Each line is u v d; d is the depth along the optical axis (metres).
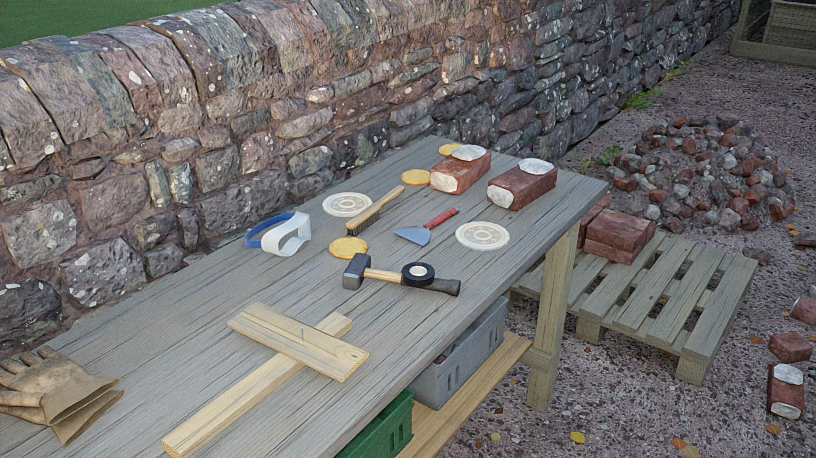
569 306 2.648
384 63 2.545
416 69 2.727
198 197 2.019
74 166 1.651
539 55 3.604
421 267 1.529
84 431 1.164
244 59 1.971
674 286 2.785
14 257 1.590
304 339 1.324
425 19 2.671
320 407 1.214
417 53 2.687
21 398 1.171
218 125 1.990
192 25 1.888
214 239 2.124
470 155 2.008
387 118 2.670
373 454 1.681
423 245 1.683
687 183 3.505
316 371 1.297
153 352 1.345
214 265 1.623
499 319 2.117
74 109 1.587
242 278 1.574
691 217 3.440
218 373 1.292
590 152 4.294
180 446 1.104
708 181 3.450
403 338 1.384
